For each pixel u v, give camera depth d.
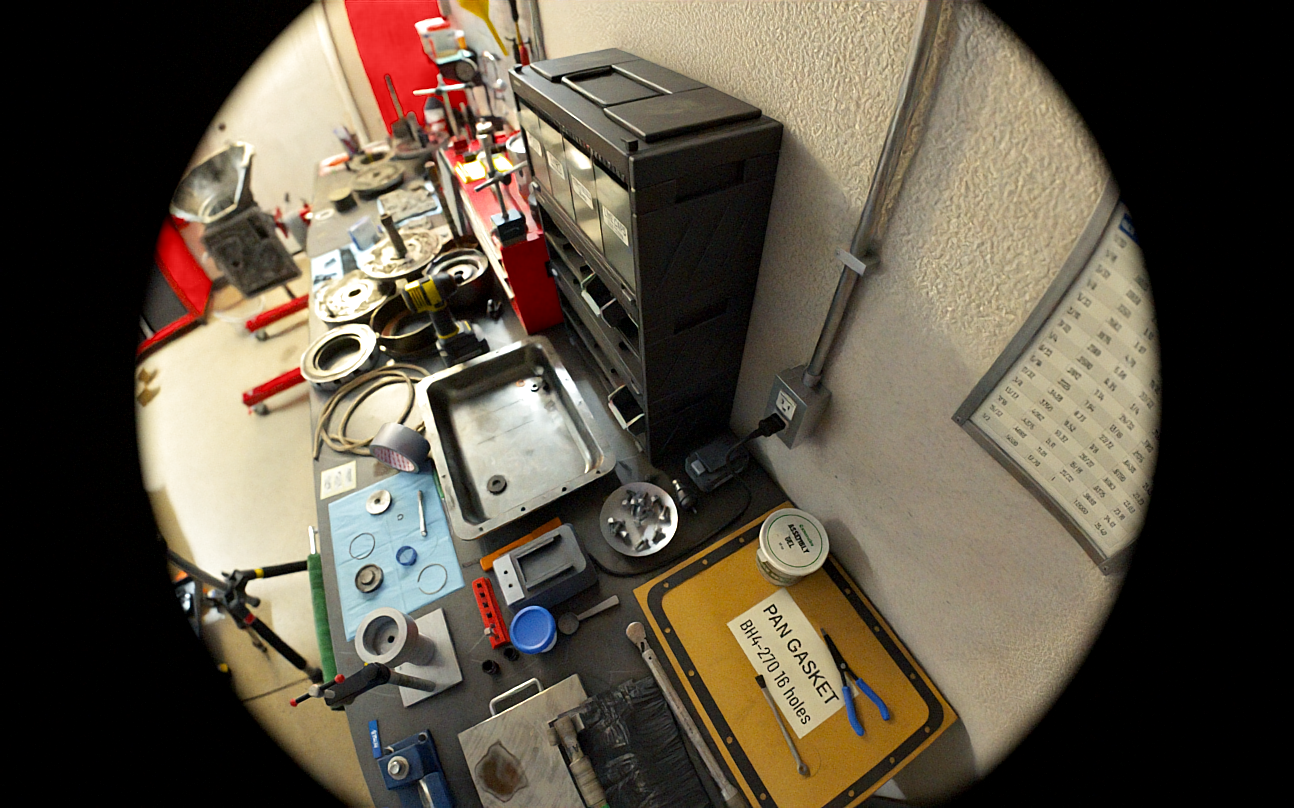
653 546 0.788
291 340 2.503
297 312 2.509
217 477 1.907
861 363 0.545
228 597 0.955
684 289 0.599
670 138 0.465
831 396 0.624
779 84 0.472
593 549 0.806
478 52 1.571
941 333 0.425
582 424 0.920
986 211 0.336
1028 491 0.383
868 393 0.554
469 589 0.765
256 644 1.330
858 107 0.400
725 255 0.592
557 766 0.575
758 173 0.521
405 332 1.196
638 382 0.747
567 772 0.570
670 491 0.874
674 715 0.637
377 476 0.913
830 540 0.781
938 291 0.409
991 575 0.472
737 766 0.585
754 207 0.554
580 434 0.950
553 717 0.616
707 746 0.594
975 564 0.490
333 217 1.655
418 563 0.795
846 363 0.569
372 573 0.767
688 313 0.638
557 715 0.606
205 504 1.813
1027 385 0.354
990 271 0.354
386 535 0.830
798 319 0.621
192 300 2.493
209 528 1.736
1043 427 0.353
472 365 1.022
